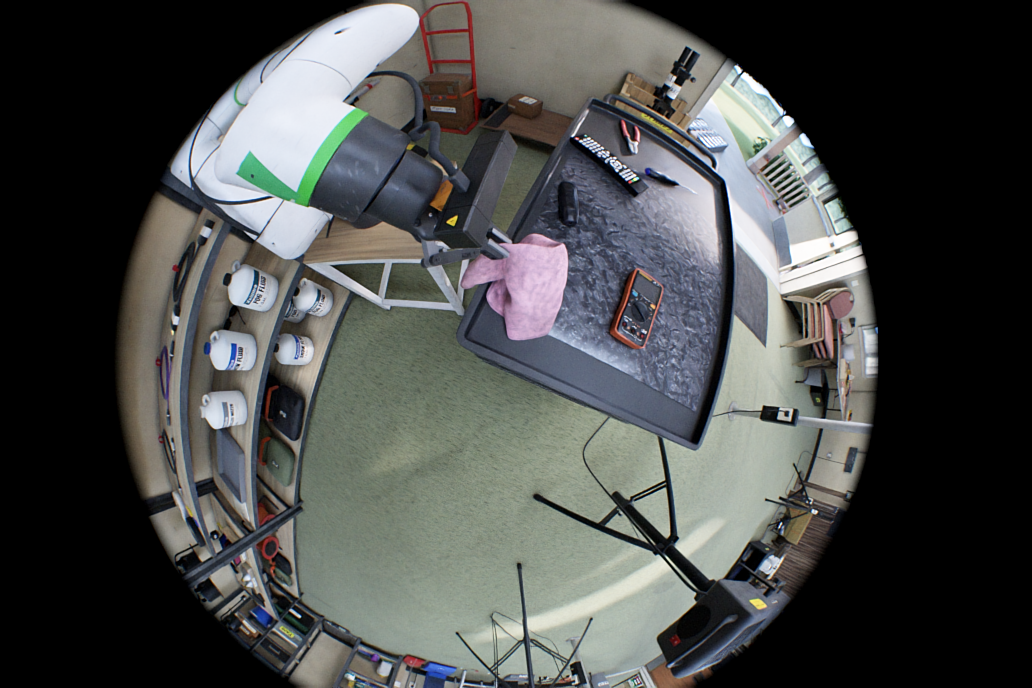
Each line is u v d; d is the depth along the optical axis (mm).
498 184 175
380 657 1014
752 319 1276
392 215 194
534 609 1205
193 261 286
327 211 164
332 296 1146
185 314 291
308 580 1196
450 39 570
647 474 1245
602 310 408
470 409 1259
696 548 1214
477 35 529
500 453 1252
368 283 1282
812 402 1251
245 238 668
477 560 1226
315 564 1208
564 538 1232
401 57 594
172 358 283
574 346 405
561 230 412
